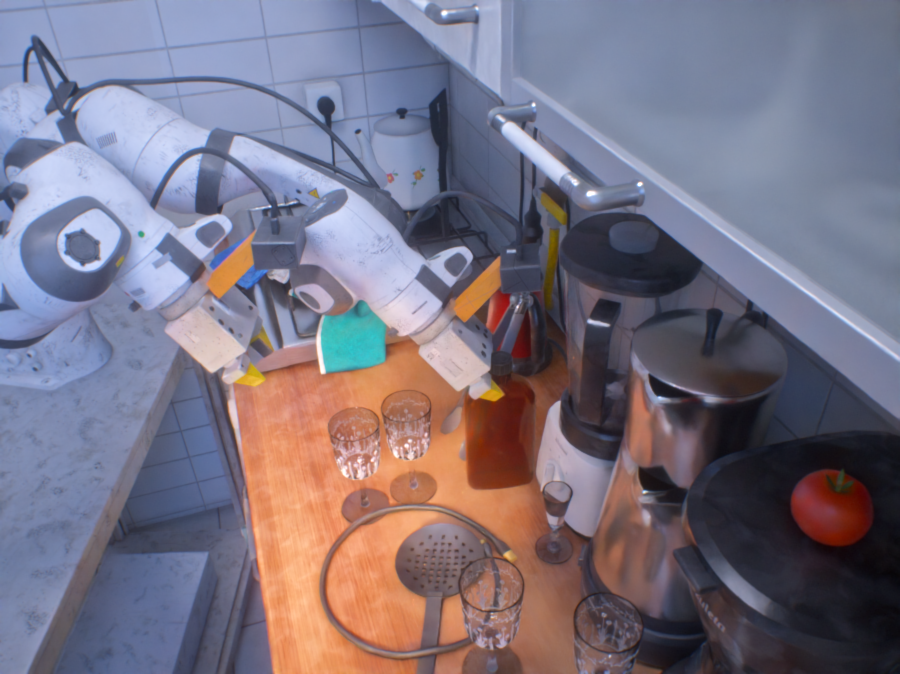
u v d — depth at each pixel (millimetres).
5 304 693
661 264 788
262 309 1351
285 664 852
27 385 1375
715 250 391
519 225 849
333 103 1659
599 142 487
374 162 1514
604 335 771
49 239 682
